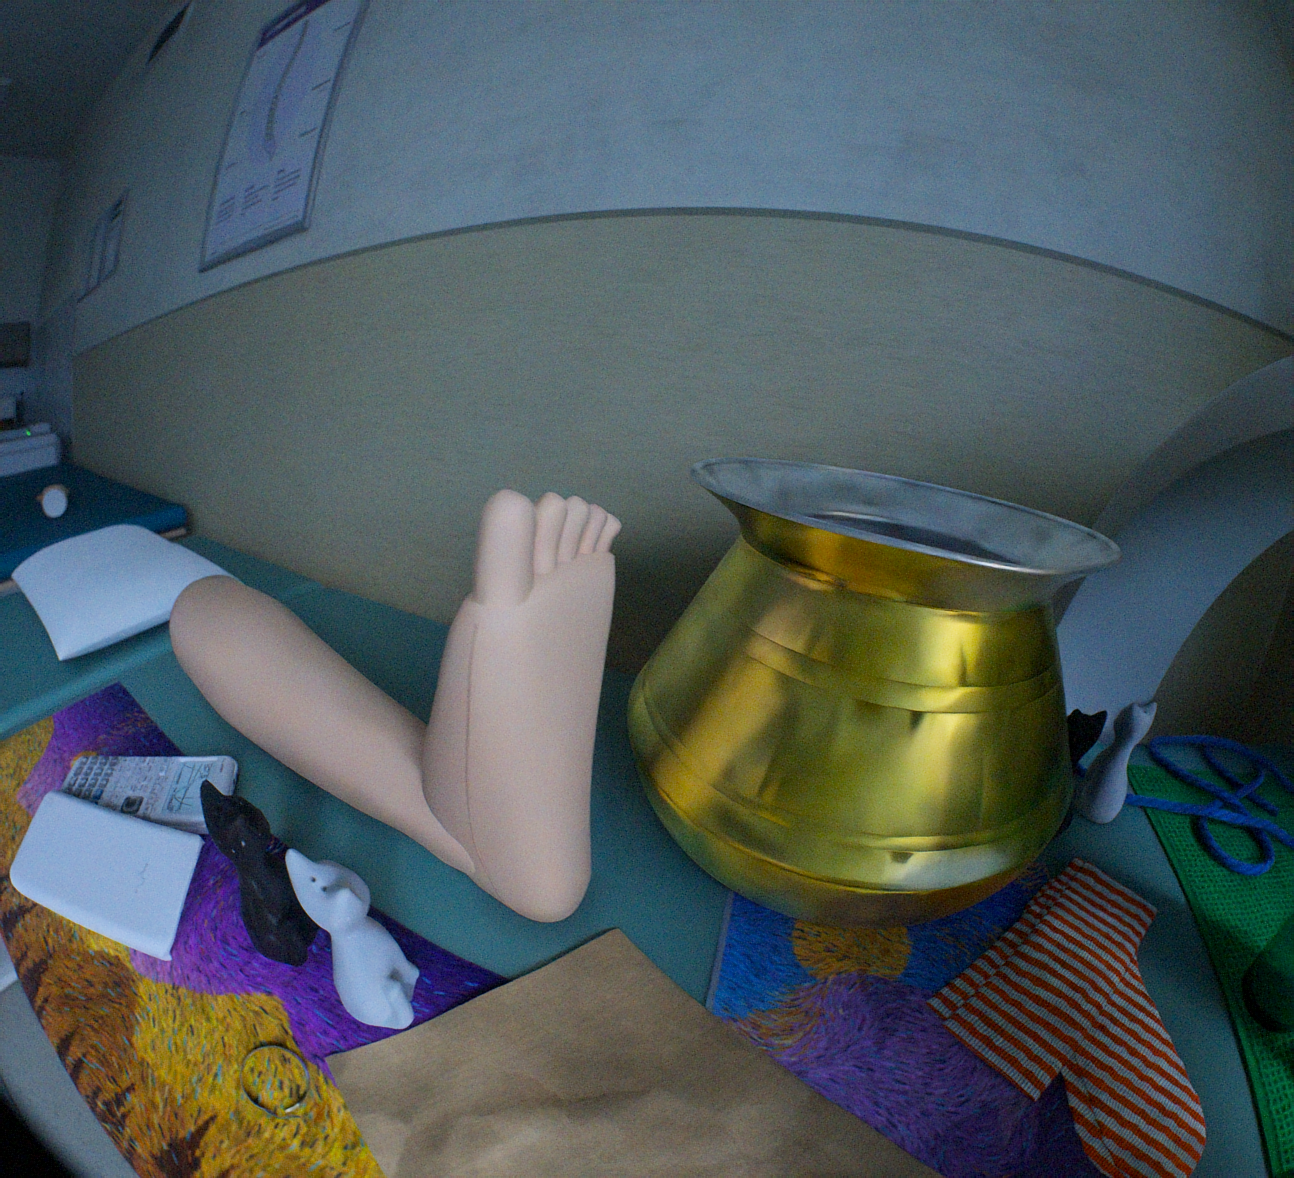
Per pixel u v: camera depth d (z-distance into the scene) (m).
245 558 0.707
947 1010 0.194
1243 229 0.397
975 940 0.243
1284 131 0.315
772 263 0.585
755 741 0.226
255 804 0.270
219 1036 0.104
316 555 0.883
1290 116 0.299
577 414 0.684
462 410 0.727
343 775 0.260
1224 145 0.370
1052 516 0.321
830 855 0.196
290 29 0.651
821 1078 0.164
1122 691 0.516
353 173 0.693
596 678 0.239
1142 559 0.413
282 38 0.661
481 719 0.186
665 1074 0.163
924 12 0.447
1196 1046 0.115
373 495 0.807
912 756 0.202
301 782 0.309
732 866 0.219
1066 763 0.235
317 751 0.265
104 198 1.036
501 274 0.668
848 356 0.589
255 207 0.762
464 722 0.190
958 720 0.205
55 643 0.280
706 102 0.552
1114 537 0.405
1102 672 0.515
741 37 0.516
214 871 0.200
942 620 0.215
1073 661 0.520
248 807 0.170
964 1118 0.128
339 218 0.718
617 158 0.595
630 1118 0.138
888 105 0.501
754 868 0.210
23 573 0.344
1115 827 0.324
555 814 0.223
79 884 0.116
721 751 0.234
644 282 0.626
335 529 0.851
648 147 0.583
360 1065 0.129
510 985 0.201
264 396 0.847
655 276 0.621
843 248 0.561
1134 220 0.452
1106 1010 0.163
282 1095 0.094
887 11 0.460
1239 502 0.301
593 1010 0.198
